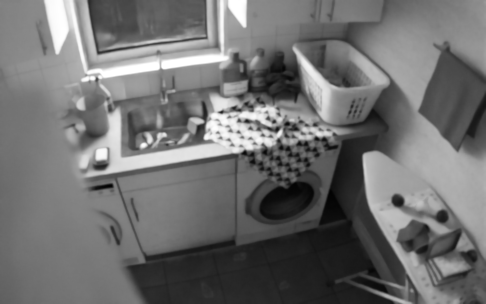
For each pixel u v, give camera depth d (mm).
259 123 1809
